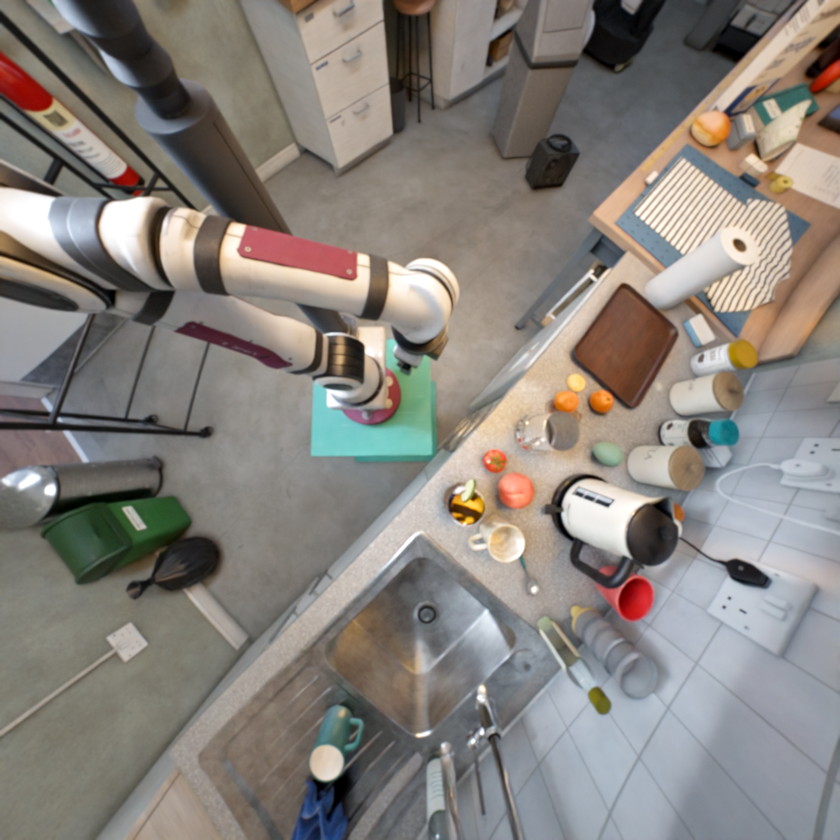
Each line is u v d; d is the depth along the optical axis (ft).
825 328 1.922
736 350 1.755
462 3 4.462
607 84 6.811
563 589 1.870
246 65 4.052
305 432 4.970
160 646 3.226
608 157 6.271
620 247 2.506
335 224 5.681
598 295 2.247
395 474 4.885
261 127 4.928
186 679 3.153
